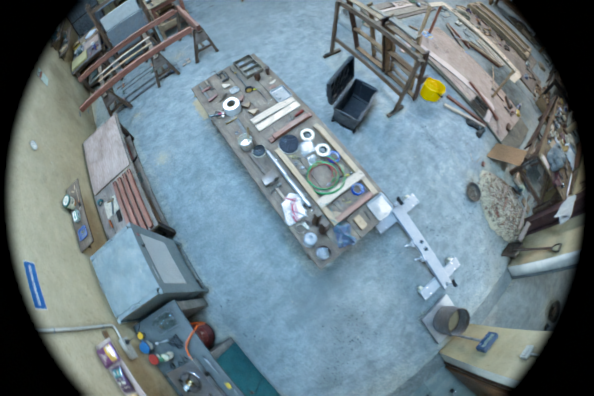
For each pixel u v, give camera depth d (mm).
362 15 2538
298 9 4029
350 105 3297
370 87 3037
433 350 2354
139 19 3096
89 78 3474
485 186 2852
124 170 2460
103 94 2773
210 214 2884
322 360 2392
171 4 3982
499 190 2699
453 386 2155
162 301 1840
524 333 1335
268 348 2441
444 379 2208
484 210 2829
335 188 2102
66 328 961
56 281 1140
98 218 2275
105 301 1615
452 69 3494
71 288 1274
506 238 2678
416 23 3994
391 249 2742
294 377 2332
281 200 2140
